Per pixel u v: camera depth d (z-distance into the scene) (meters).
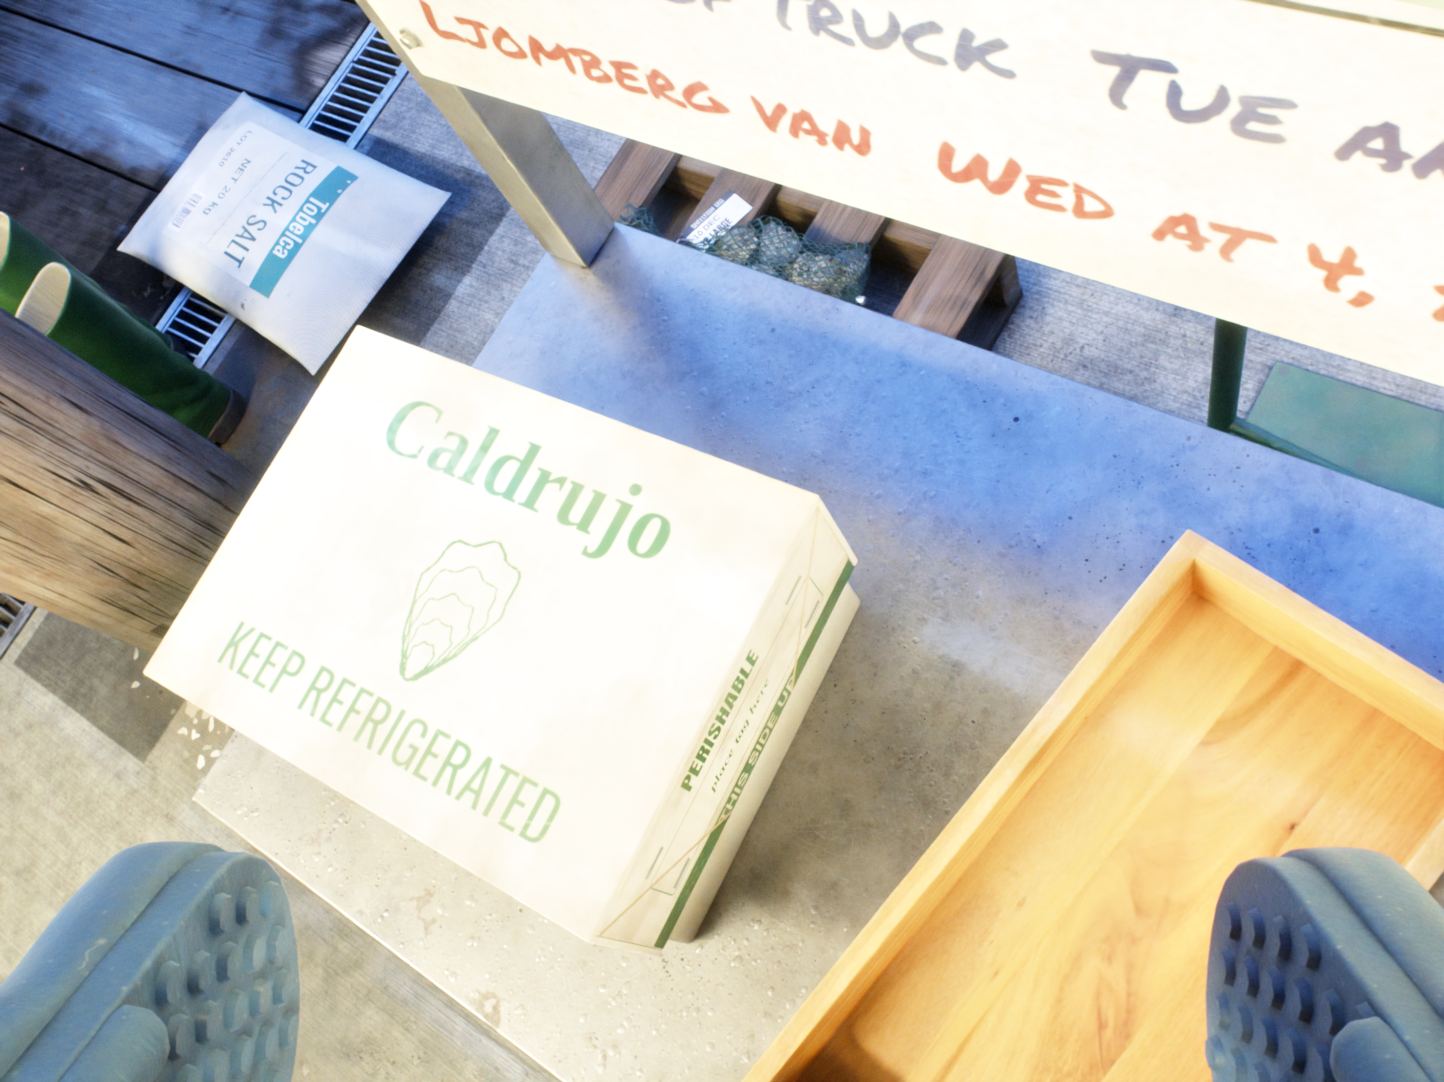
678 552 0.525
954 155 0.425
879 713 0.602
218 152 2.082
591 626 0.525
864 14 0.382
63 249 2.298
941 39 0.373
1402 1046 0.072
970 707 0.589
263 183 2.010
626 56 0.483
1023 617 0.597
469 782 0.516
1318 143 0.330
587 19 0.473
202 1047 0.089
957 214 0.459
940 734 0.589
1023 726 0.578
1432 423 1.405
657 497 0.538
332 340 1.910
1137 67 0.340
